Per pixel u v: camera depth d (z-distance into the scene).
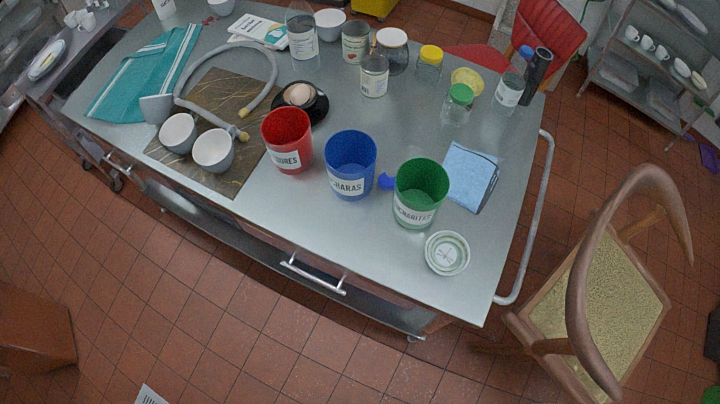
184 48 1.034
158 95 0.895
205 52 1.023
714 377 1.279
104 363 1.403
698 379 1.299
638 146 2.000
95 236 1.699
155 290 1.589
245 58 1.001
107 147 1.008
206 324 1.533
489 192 0.801
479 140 0.877
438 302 0.711
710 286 1.552
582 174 1.888
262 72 0.973
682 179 1.900
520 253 1.689
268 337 1.520
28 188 1.834
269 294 1.604
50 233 1.695
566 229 1.742
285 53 1.006
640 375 1.375
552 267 1.656
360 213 0.792
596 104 2.137
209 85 0.953
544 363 0.993
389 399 1.411
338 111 0.909
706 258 1.639
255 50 1.016
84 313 1.506
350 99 0.926
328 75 0.964
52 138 2.018
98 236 1.699
